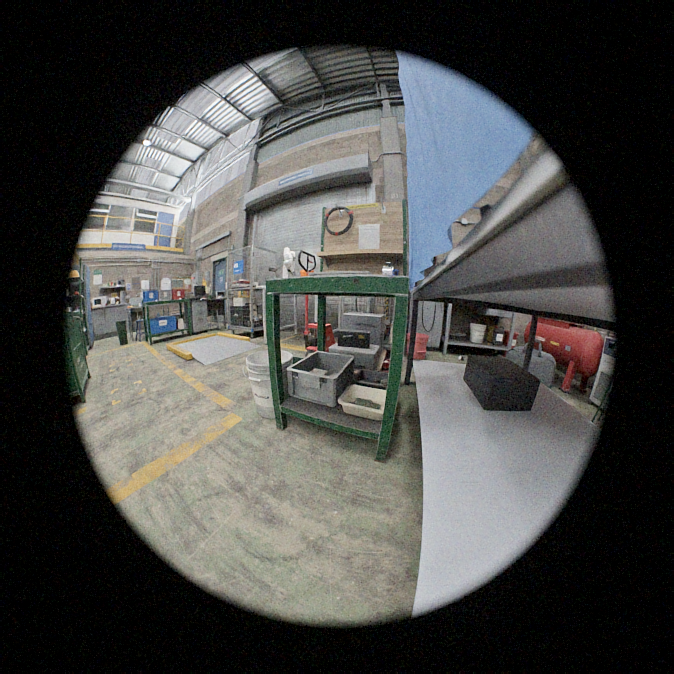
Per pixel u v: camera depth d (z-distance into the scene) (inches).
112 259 89.02
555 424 16.05
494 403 25.77
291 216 134.93
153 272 149.41
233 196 160.13
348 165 95.82
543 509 5.52
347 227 43.19
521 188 2.18
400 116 83.00
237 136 143.99
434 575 5.21
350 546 13.53
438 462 17.60
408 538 13.76
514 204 2.71
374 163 104.27
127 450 15.95
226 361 74.46
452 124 3.64
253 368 36.33
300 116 110.72
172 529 8.92
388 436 26.98
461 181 4.69
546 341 52.94
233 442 29.77
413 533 14.34
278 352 33.43
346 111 94.49
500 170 2.42
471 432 21.77
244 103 91.84
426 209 15.48
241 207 147.28
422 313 98.22
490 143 2.28
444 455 18.54
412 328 56.17
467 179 4.25
